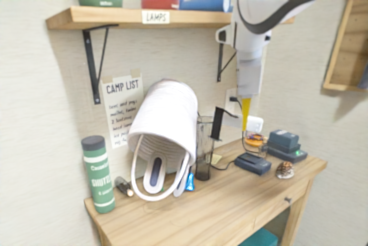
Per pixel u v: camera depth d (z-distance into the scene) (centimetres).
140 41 71.1
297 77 101.0
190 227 65.4
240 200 75.3
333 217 105.6
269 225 137.8
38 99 60.5
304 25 93.2
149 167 81.3
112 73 69.6
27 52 55.5
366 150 88.2
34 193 68.8
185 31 79.1
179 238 62.0
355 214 97.7
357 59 81.0
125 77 72.3
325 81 90.7
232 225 65.4
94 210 73.6
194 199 76.7
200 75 90.3
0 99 55.7
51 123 64.5
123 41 68.0
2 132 58.4
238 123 64.8
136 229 65.5
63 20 43.3
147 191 81.7
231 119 65.6
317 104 97.5
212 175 89.5
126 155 83.5
